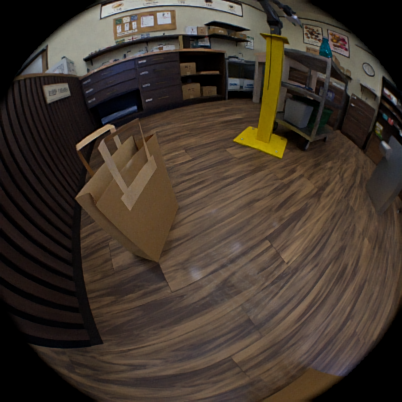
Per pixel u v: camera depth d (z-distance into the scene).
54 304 0.167
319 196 0.633
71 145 0.638
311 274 0.398
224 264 0.468
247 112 1.462
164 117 1.421
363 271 0.317
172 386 0.161
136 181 0.320
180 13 0.700
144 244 0.386
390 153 0.283
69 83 0.503
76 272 0.379
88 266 0.446
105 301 0.364
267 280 0.417
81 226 0.572
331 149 1.003
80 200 0.234
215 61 1.429
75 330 0.168
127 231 0.308
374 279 0.250
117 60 0.830
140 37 0.854
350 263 0.373
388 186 0.357
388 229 0.380
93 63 0.850
